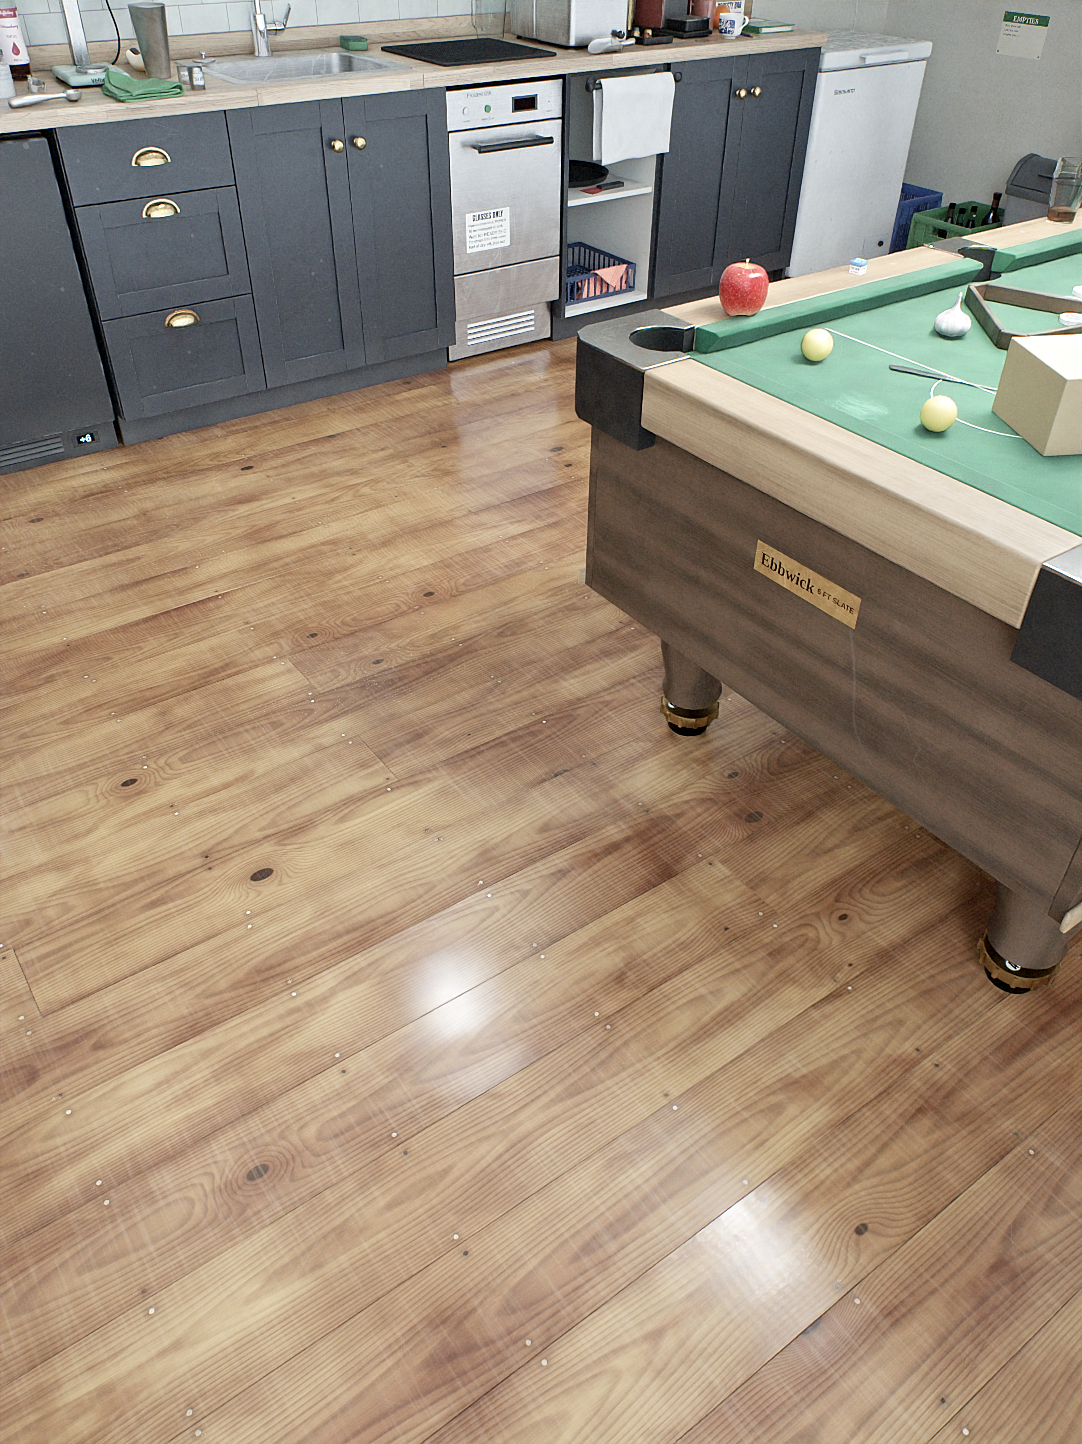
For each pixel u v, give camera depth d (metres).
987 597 1.285
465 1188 1.509
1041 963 1.694
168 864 1.979
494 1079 1.642
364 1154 1.546
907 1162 1.545
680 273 4.180
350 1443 1.267
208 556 2.830
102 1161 1.534
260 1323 1.369
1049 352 1.524
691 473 1.693
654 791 2.146
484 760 2.213
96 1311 1.378
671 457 1.719
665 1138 1.570
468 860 1.995
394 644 2.529
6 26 2.932
